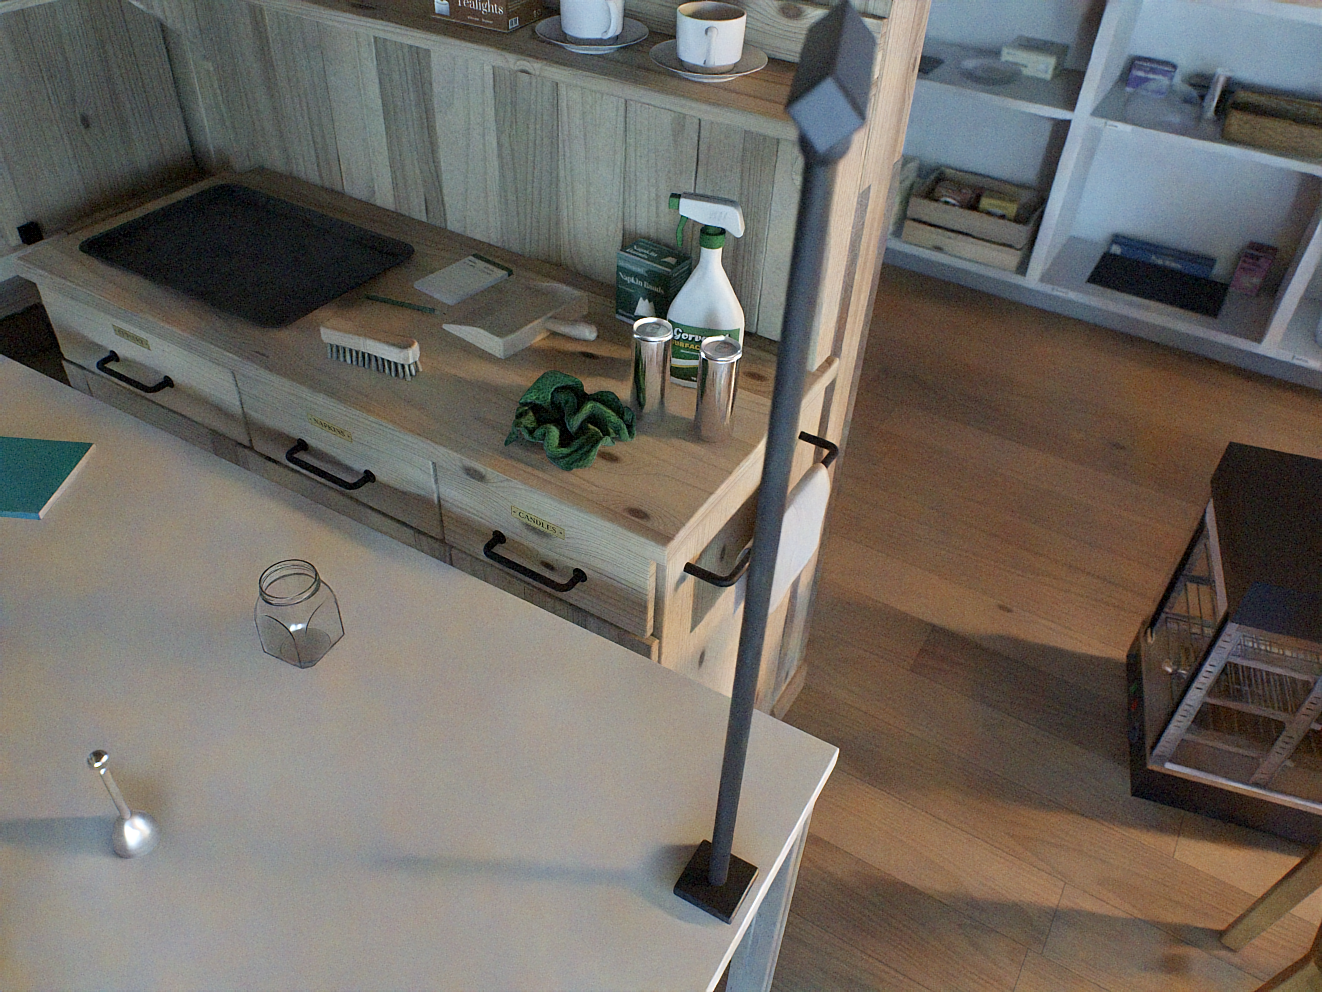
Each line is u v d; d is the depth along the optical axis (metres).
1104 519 2.674
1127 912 1.846
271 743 1.075
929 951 1.778
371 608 1.226
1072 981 1.747
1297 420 3.052
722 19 1.270
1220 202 3.372
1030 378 3.173
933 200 3.548
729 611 1.570
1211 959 1.785
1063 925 1.823
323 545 1.305
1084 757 2.100
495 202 1.710
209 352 1.503
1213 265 3.404
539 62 1.286
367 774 1.051
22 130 1.767
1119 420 3.019
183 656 1.160
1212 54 3.166
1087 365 3.243
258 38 1.796
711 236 1.320
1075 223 3.648
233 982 0.887
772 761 1.081
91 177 1.903
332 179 1.890
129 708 1.102
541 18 1.415
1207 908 1.857
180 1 1.721
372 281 1.657
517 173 1.652
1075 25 3.319
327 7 1.423
